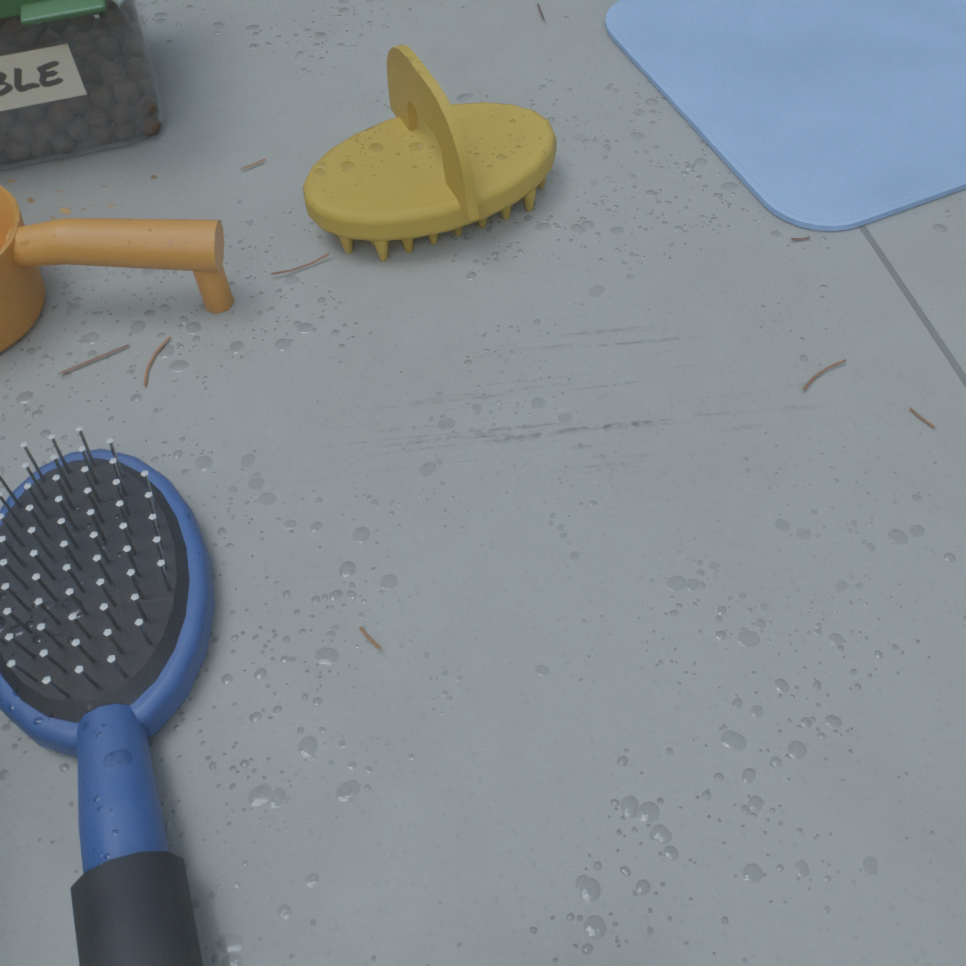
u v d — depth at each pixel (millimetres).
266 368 414
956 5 584
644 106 526
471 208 432
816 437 397
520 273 450
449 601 351
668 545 366
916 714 328
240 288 441
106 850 274
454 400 405
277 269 449
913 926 289
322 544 364
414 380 411
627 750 320
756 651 341
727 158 495
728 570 360
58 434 392
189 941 265
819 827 306
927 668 338
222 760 316
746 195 484
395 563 360
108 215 469
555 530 369
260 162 494
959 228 472
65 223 400
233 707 326
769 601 353
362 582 355
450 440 393
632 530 370
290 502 375
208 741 319
